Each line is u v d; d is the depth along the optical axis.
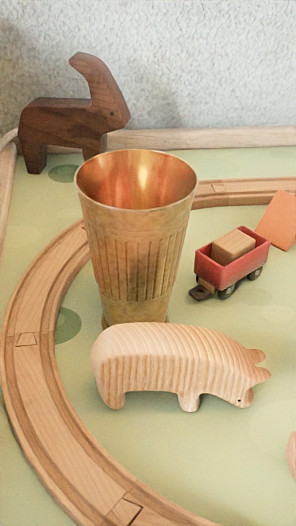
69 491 0.324
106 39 0.635
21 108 0.673
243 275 0.470
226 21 0.638
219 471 0.345
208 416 0.377
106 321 0.435
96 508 0.313
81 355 0.419
